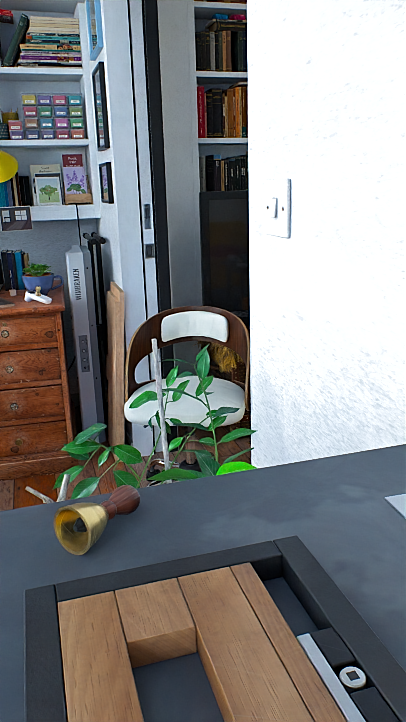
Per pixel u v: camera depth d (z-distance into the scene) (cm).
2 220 296.3
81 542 38.8
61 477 102.7
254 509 42.7
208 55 305.7
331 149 75.9
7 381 257.6
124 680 26.4
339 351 79.6
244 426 301.3
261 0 91.4
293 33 82.5
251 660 27.3
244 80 321.6
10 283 292.5
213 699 27.2
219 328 246.5
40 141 292.3
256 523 41.0
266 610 30.4
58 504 44.2
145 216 263.2
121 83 241.3
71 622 29.9
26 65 282.4
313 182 81.5
